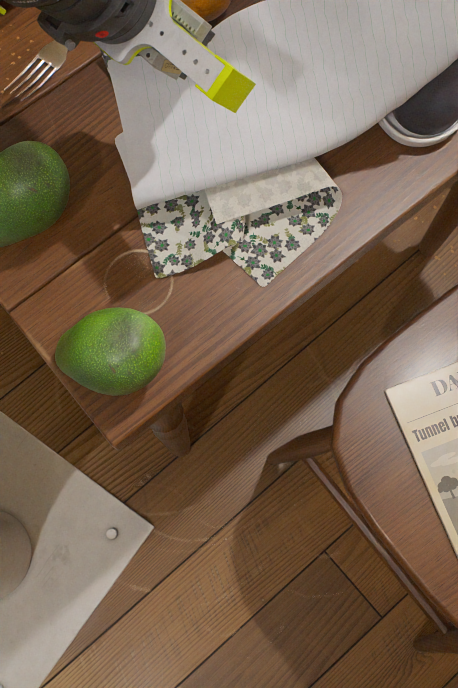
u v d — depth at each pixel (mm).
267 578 1255
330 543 1268
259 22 564
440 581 823
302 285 610
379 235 623
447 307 898
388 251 1394
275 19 563
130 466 1299
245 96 459
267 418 1319
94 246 620
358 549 1266
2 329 1359
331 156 638
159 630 1235
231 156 583
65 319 603
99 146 640
